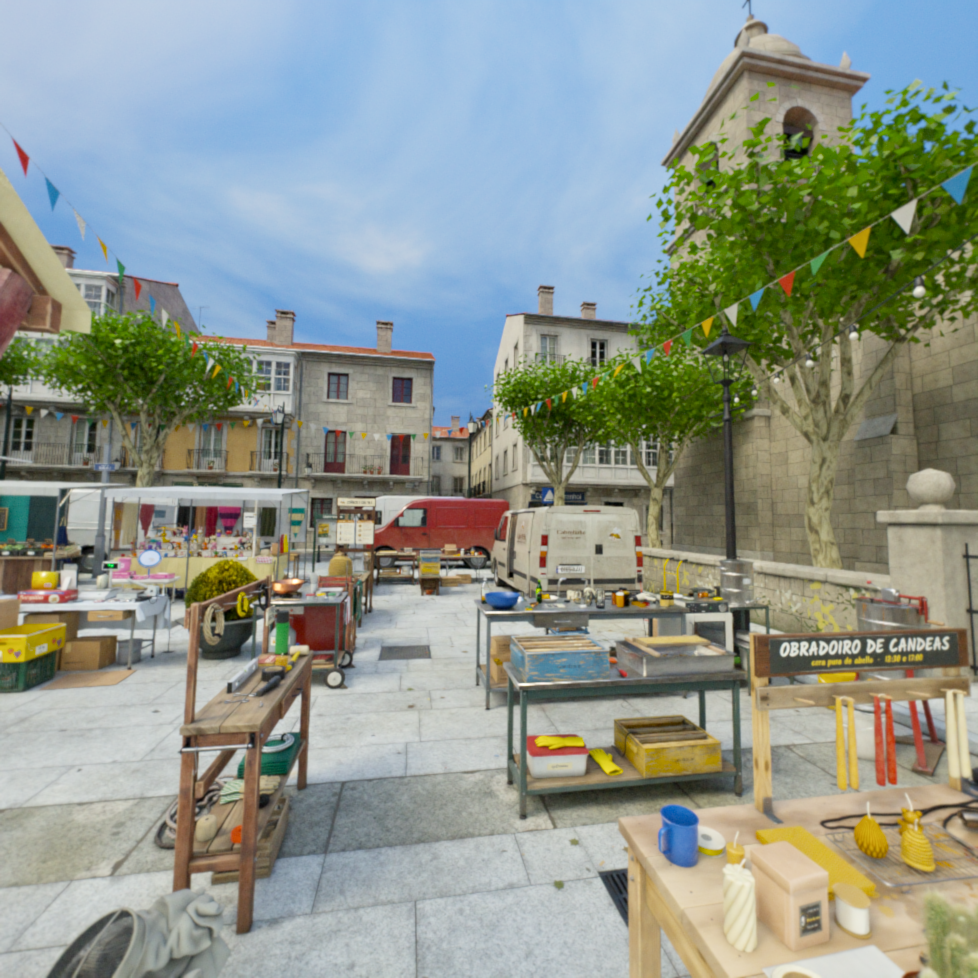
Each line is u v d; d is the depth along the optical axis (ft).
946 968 2.261
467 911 6.449
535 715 13.018
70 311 4.473
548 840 7.908
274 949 5.841
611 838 7.980
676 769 9.003
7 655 14.019
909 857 3.493
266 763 8.000
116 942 4.195
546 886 6.911
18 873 7.023
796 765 10.504
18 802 8.758
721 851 3.670
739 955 2.811
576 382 51.664
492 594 14.653
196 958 4.600
